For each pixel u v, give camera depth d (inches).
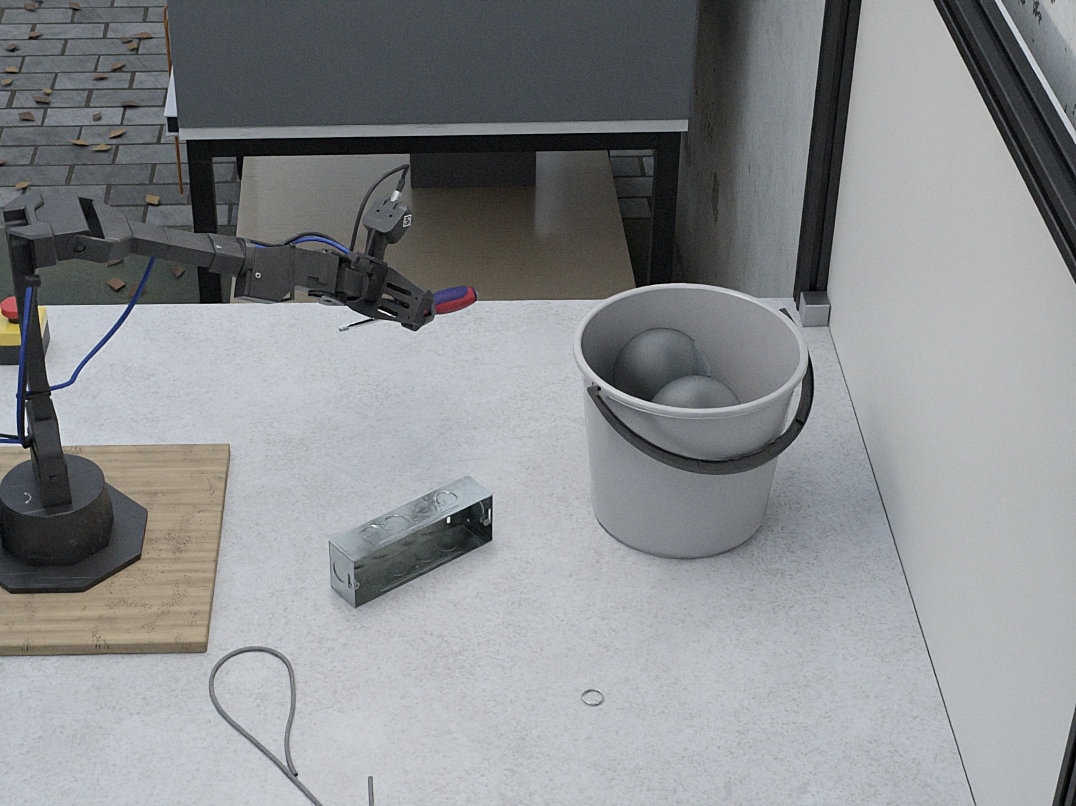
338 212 178.11
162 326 113.75
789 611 94.79
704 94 172.20
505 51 146.97
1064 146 70.56
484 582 96.18
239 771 85.94
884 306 100.72
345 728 88.11
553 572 96.85
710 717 88.98
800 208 132.09
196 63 145.99
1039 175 69.78
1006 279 79.47
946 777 86.23
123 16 231.80
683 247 186.97
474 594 95.46
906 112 95.59
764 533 99.48
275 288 91.95
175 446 103.43
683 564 97.47
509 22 145.68
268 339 112.83
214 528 98.08
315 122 149.30
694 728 88.42
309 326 113.96
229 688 90.05
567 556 97.83
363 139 151.05
